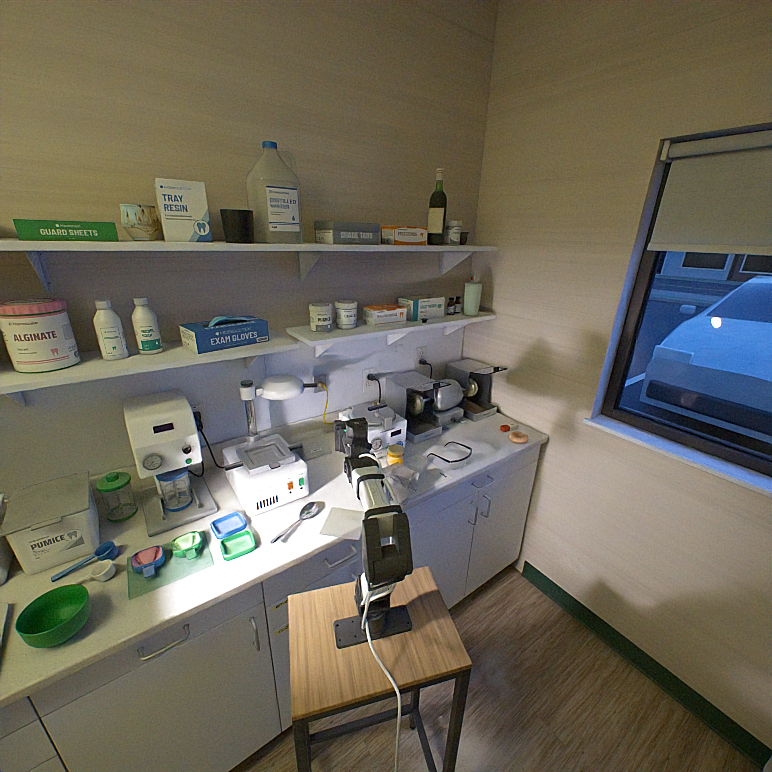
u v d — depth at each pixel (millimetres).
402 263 1738
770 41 1025
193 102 1114
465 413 1954
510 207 1754
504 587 2057
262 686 1218
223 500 1309
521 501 1919
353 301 1521
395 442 1592
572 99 1450
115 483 1156
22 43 893
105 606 931
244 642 1114
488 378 2005
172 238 1061
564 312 1644
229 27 1109
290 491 1280
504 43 1623
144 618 905
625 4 1262
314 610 1025
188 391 1351
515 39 1581
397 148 1544
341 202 1476
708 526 1366
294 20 1198
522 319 1820
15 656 818
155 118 1075
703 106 1158
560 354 1697
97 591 969
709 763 1384
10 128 923
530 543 2056
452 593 1789
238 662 1124
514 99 1636
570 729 1468
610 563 1702
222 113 1163
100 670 878
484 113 1747
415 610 1034
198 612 987
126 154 1062
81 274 1086
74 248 882
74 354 1023
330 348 1643
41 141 960
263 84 1202
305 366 1599
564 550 1887
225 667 1101
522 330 1832
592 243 1495
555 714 1513
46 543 1000
